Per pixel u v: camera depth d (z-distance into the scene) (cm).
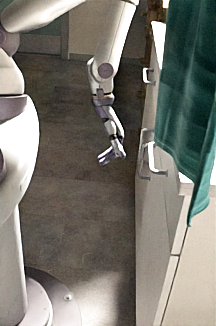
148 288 105.6
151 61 159.2
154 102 134.1
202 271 78.9
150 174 127.6
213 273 79.2
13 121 95.7
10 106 95.9
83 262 163.4
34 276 149.4
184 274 79.6
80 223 183.5
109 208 194.2
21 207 189.5
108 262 164.7
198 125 26.1
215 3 21.9
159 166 106.5
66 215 187.4
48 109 278.9
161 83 30.1
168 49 28.4
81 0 97.7
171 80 28.9
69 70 345.3
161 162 103.1
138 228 153.9
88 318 140.7
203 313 87.0
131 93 313.0
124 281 156.7
